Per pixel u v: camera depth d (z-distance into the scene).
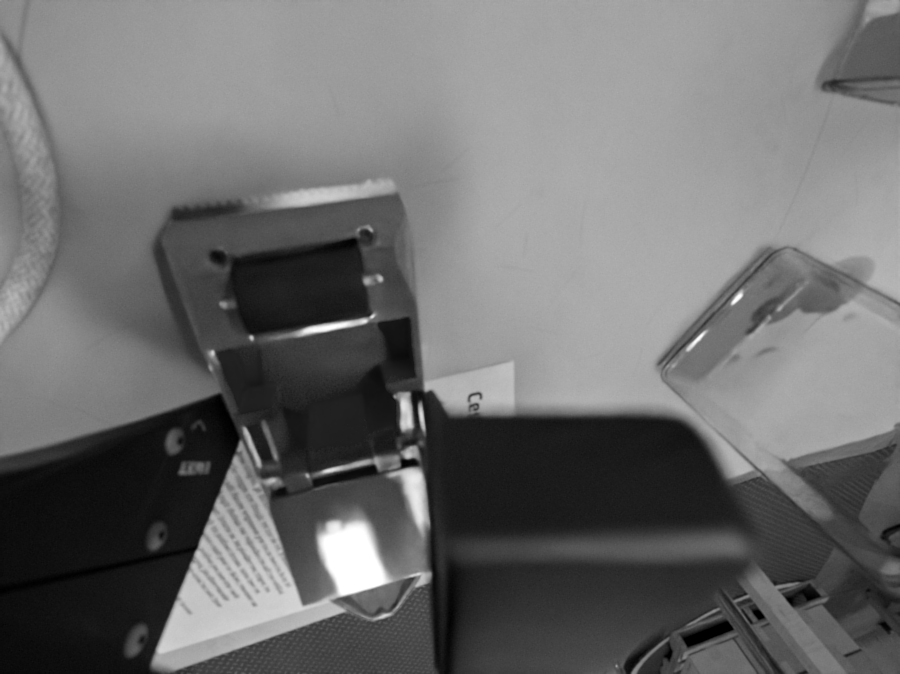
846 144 0.158
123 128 0.105
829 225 0.176
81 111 0.102
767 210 0.165
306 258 0.110
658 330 0.185
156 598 0.107
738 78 0.135
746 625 0.716
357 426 0.139
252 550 0.197
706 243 0.166
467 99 0.120
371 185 0.121
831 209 0.172
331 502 0.135
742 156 0.150
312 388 0.148
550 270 0.156
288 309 0.108
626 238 0.156
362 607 0.181
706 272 0.174
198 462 0.122
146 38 0.098
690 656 2.886
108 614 0.092
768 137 0.148
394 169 0.125
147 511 0.102
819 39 0.135
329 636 2.034
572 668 0.054
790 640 1.331
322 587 0.148
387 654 2.213
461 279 0.149
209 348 0.120
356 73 0.111
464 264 0.146
